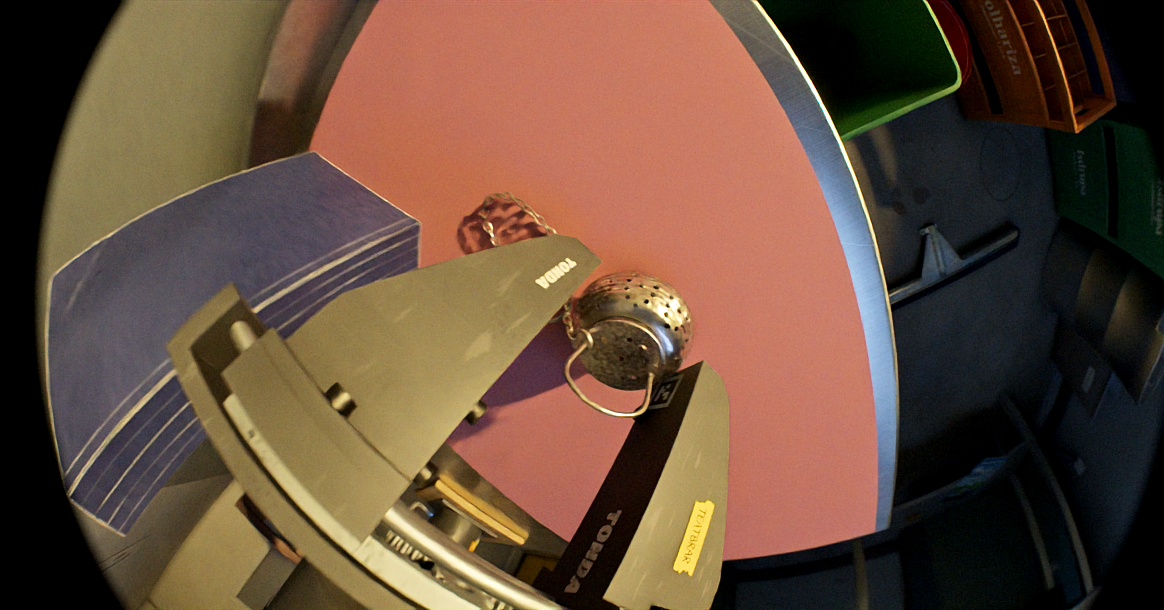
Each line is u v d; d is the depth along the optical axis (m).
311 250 0.084
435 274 0.061
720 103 0.075
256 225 0.074
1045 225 0.322
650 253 0.104
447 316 0.058
